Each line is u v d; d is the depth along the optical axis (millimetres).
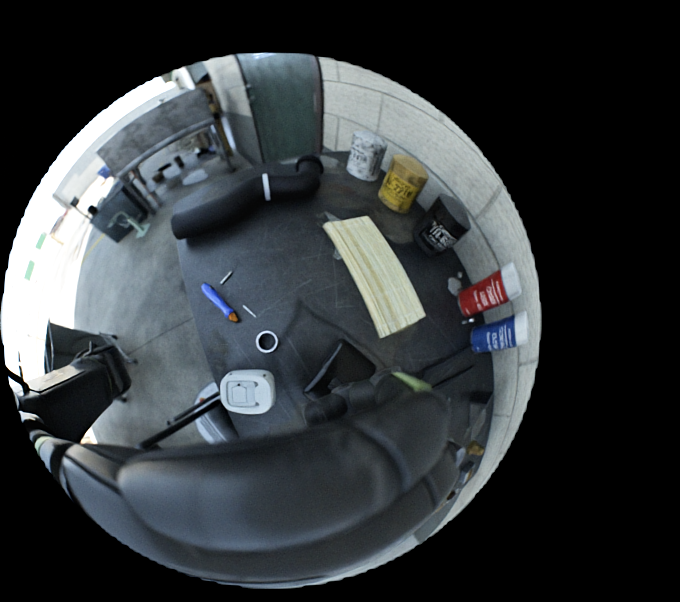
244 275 310
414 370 237
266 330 285
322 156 373
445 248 219
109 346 199
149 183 1445
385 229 297
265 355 278
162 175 1357
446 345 232
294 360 270
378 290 266
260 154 1151
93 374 104
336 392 68
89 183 5194
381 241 282
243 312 296
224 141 1464
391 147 242
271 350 253
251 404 235
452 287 250
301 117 424
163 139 794
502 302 103
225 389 242
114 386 146
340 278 287
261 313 292
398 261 270
